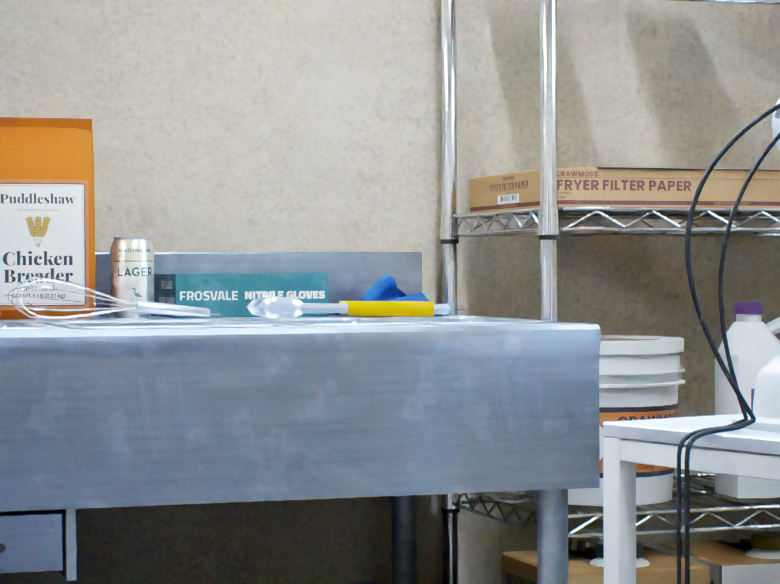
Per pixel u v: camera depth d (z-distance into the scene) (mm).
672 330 3383
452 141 3186
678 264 3385
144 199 3107
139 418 2333
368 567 3224
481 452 2462
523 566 2949
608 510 2168
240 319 2821
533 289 3305
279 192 3172
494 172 3282
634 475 2167
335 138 3199
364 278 3171
